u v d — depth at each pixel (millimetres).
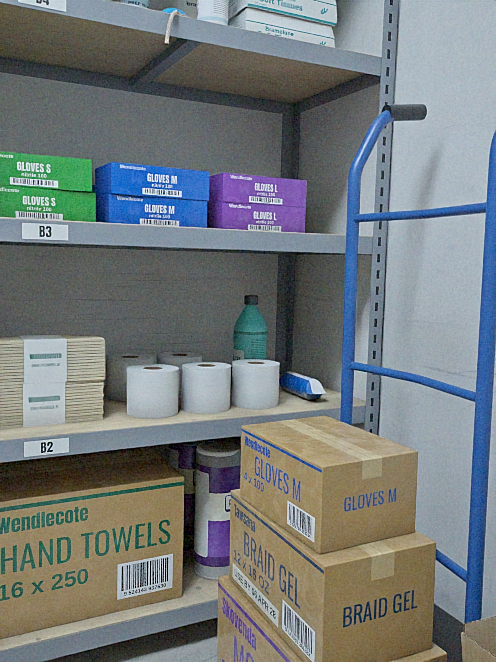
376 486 965
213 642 1421
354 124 1631
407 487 994
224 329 1847
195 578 1497
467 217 1300
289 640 992
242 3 1391
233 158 1806
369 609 936
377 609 943
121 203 1307
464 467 1323
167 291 1758
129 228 1238
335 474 926
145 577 1369
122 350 1719
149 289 1735
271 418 1424
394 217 1161
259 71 1561
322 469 914
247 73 1580
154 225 1263
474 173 1282
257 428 1113
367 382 1530
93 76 1608
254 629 1078
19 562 1247
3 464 1438
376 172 1480
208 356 1833
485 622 888
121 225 1231
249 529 1110
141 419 1345
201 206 1388
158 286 1745
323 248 1440
